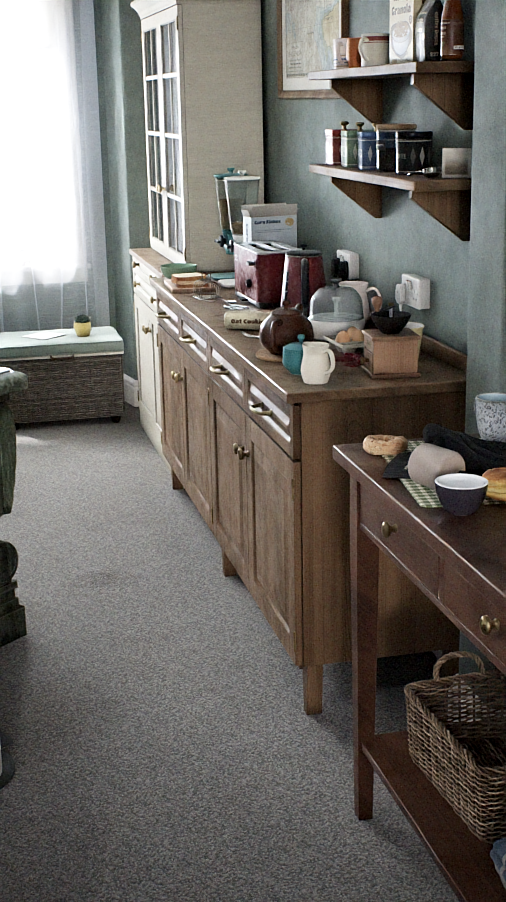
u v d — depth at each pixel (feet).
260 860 9.003
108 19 21.263
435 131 11.318
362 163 11.755
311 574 10.716
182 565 14.751
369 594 8.972
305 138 15.445
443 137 11.147
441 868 7.809
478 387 9.836
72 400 20.993
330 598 10.817
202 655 12.348
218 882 8.759
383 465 8.369
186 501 17.106
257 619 13.177
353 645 9.166
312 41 14.716
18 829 9.448
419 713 8.713
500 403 8.581
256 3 16.763
